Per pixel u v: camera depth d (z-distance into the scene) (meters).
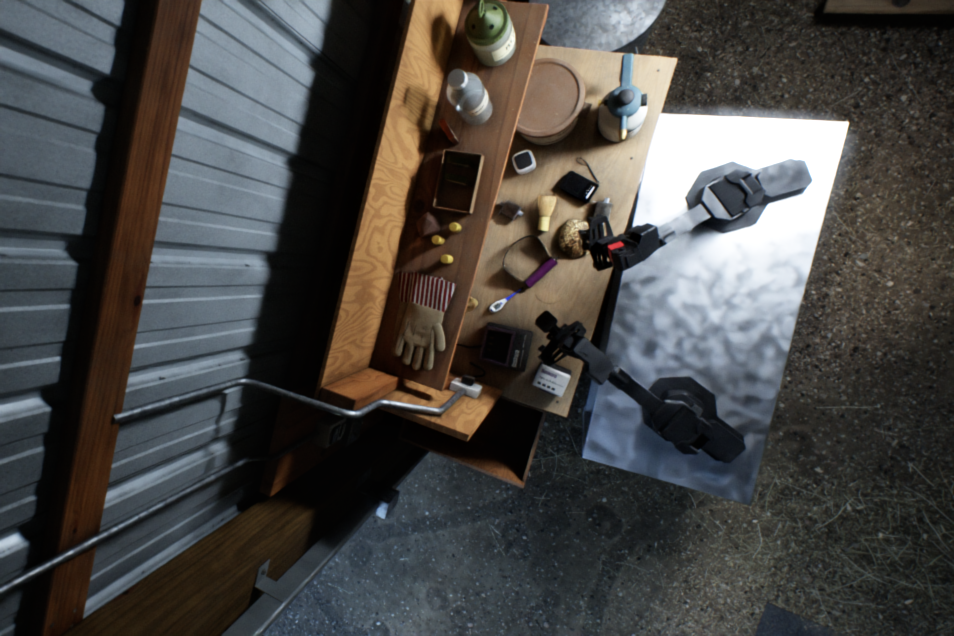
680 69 2.359
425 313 1.496
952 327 2.046
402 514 2.935
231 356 1.324
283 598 1.283
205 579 1.177
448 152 1.472
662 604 2.451
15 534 0.887
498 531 2.733
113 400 0.919
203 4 0.910
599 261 1.488
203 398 1.237
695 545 2.392
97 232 0.838
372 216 1.298
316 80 1.289
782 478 2.261
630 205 1.696
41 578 0.916
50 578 0.907
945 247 2.046
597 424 1.893
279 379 1.544
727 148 1.716
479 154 1.415
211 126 1.035
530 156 1.767
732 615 2.348
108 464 0.950
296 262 1.486
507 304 1.855
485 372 1.892
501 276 1.860
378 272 1.441
